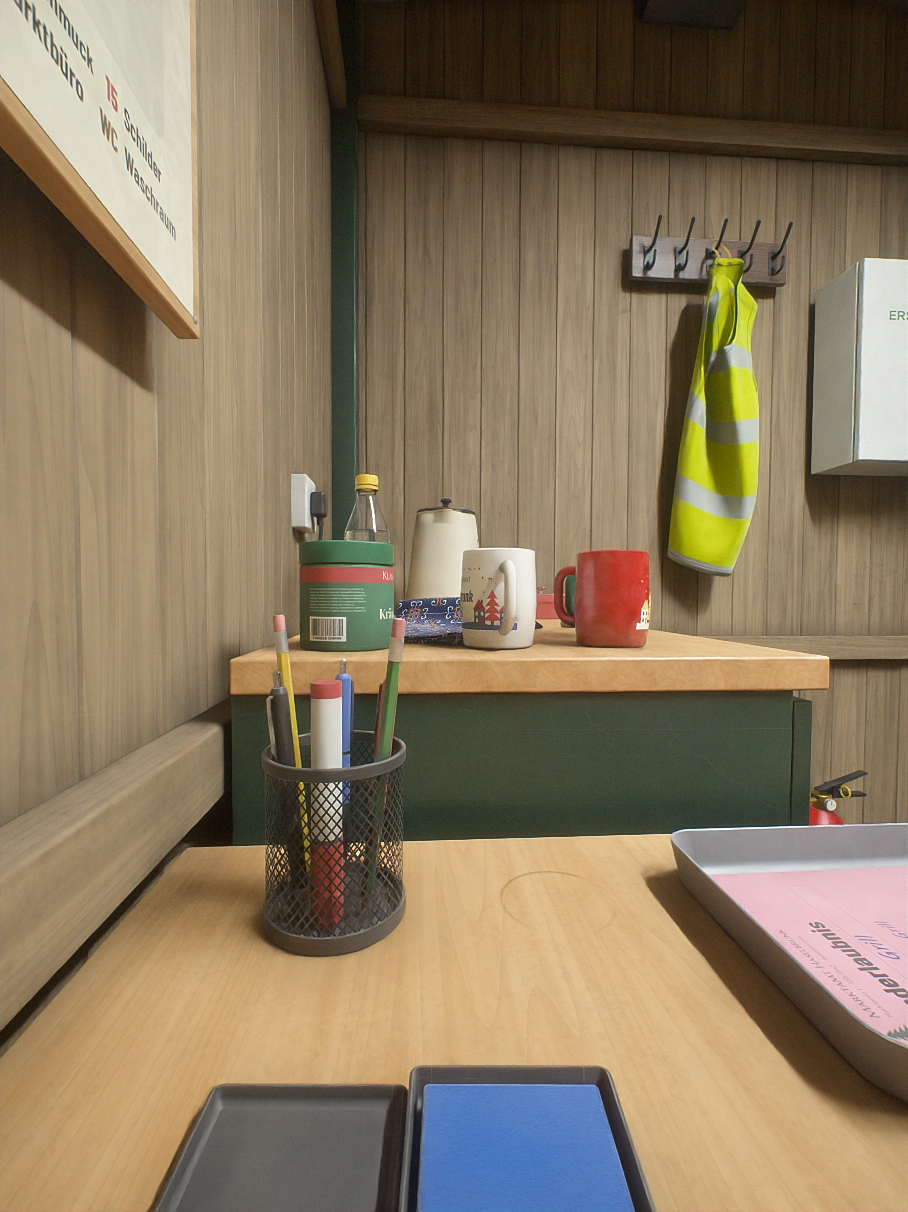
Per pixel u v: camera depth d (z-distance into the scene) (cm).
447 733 45.3
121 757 35.8
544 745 45.9
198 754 39.3
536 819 46.1
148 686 39.4
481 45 132.8
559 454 137.7
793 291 140.5
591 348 137.3
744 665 46.4
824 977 25.7
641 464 139.2
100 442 33.3
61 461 29.6
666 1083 20.8
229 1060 21.8
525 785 45.9
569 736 46.0
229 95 56.6
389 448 134.5
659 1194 17.0
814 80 139.2
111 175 27.5
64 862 24.2
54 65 23.1
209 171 51.1
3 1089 20.5
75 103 24.5
